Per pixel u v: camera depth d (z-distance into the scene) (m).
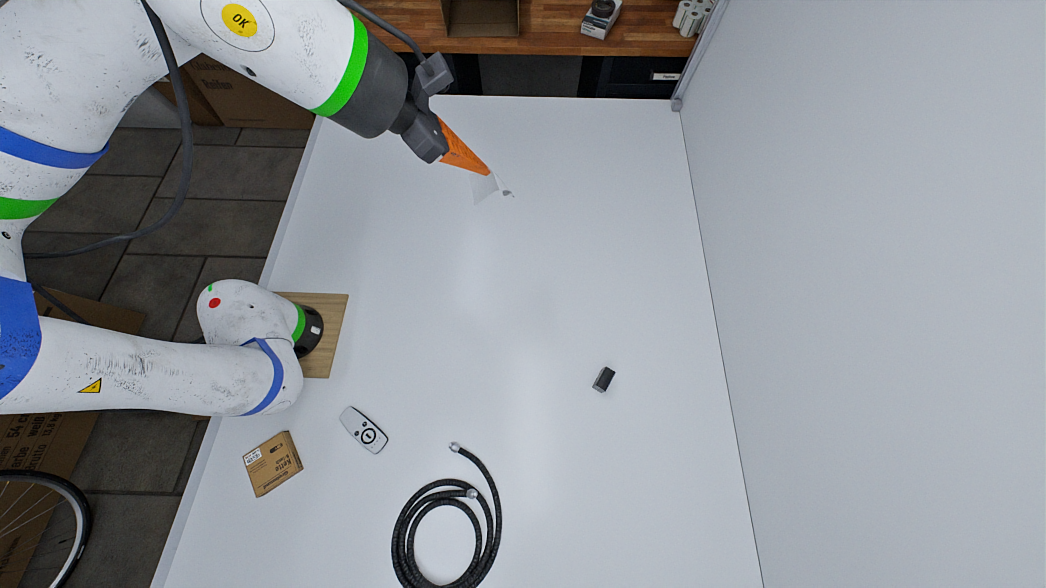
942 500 0.426
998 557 0.376
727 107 0.923
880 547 0.497
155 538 1.421
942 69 0.441
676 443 0.830
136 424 1.581
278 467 0.794
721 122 0.949
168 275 1.854
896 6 0.500
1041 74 0.357
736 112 0.881
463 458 0.820
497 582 0.733
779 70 0.732
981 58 0.404
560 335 0.929
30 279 0.476
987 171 0.394
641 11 1.335
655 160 1.146
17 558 1.363
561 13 1.334
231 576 0.741
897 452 0.477
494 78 2.089
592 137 1.185
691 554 0.750
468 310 0.957
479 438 0.836
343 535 0.766
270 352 0.664
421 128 0.414
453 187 1.111
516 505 0.784
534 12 1.337
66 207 2.017
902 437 0.472
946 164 0.433
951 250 0.424
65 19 0.301
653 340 0.923
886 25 0.513
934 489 0.434
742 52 0.865
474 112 1.230
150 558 1.397
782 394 0.691
